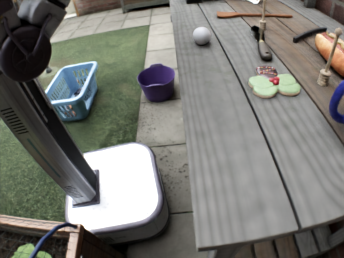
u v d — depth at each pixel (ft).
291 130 0.911
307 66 1.284
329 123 0.911
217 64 1.409
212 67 1.388
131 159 3.215
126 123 5.088
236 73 1.314
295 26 1.804
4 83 1.414
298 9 2.191
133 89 6.118
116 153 3.333
